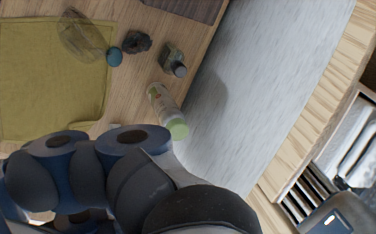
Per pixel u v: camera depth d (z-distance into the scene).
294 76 0.396
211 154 0.545
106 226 0.088
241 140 0.476
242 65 0.512
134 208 0.056
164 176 0.058
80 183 0.075
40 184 0.073
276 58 0.436
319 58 0.358
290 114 0.390
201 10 0.464
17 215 0.091
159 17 0.529
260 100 0.453
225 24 0.589
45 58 0.494
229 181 0.481
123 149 0.074
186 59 0.596
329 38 0.346
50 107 0.548
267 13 0.472
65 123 0.578
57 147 0.080
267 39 0.462
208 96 0.596
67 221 0.091
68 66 0.519
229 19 0.578
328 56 0.345
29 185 0.071
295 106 0.385
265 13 0.477
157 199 0.055
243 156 0.463
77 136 0.088
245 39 0.517
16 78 0.491
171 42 0.565
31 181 0.072
